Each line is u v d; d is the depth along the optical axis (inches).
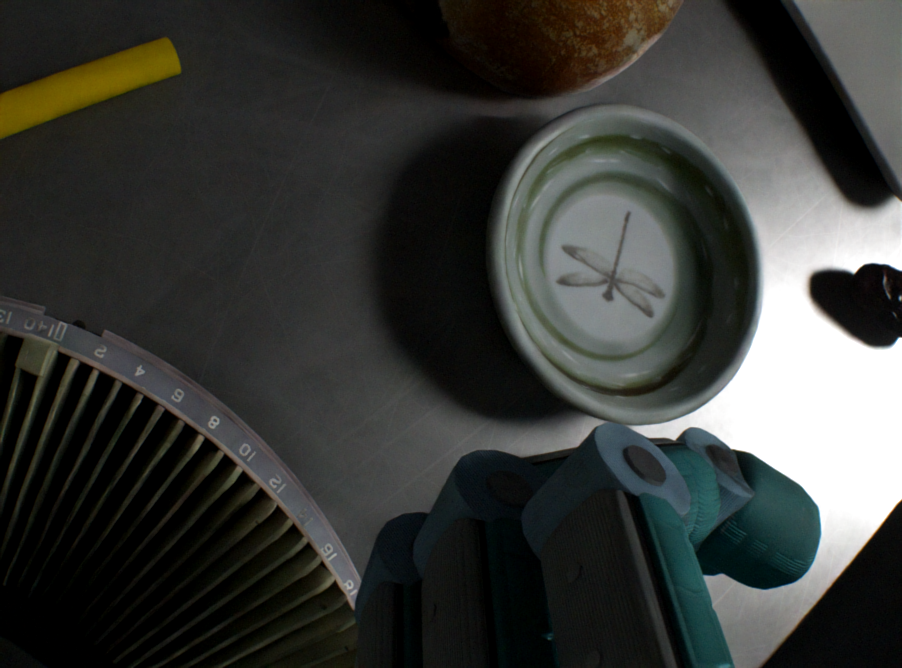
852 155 12.90
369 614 4.63
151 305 9.04
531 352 9.50
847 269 12.57
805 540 4.32
